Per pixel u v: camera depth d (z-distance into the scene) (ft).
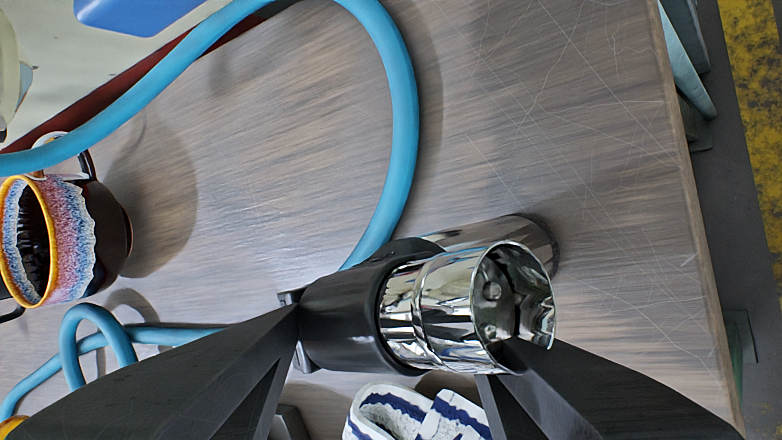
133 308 1.480
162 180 1.344
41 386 1.888
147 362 0.304
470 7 0.823
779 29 2.922
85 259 1.271
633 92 0.701
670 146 0.682
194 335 1.248
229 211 1.203
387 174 0.898
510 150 0.806
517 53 0.787
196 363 0.307
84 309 1.445
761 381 3.114
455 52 0.845
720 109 3.111
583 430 0.245
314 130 1.032
